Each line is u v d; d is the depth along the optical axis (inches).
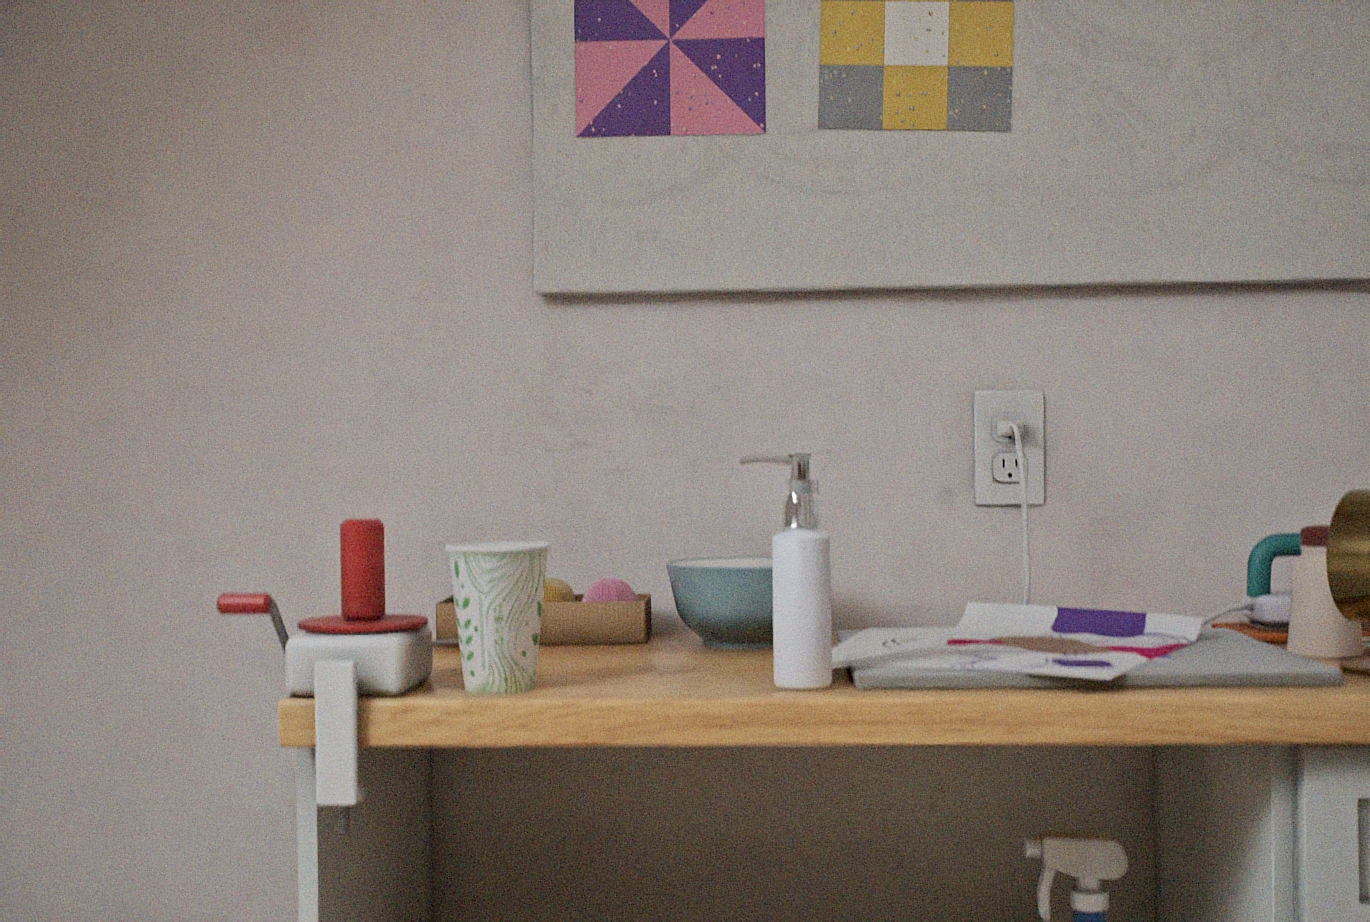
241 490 65.34
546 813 63.70
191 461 65.44
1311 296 63.11
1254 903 48.91
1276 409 63.21
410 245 64.93
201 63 65.32
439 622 59.85
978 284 62.76
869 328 64.00
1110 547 63.57
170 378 65.46
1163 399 63.43
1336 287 63.06
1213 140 62.23
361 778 53.47
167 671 65.53
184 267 65.41
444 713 46.46
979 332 63.78
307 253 65.14
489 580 47.18
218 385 65.36
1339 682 46.82
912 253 62.84
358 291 65.05
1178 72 62.28
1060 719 45.56
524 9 64.64
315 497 65.18
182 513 65.47
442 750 63.90
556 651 57.72
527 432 64.73
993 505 63.68
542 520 64.71
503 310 64.75
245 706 65.38
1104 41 62.42
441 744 46.49
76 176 65.62
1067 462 63.63
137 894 65.65
